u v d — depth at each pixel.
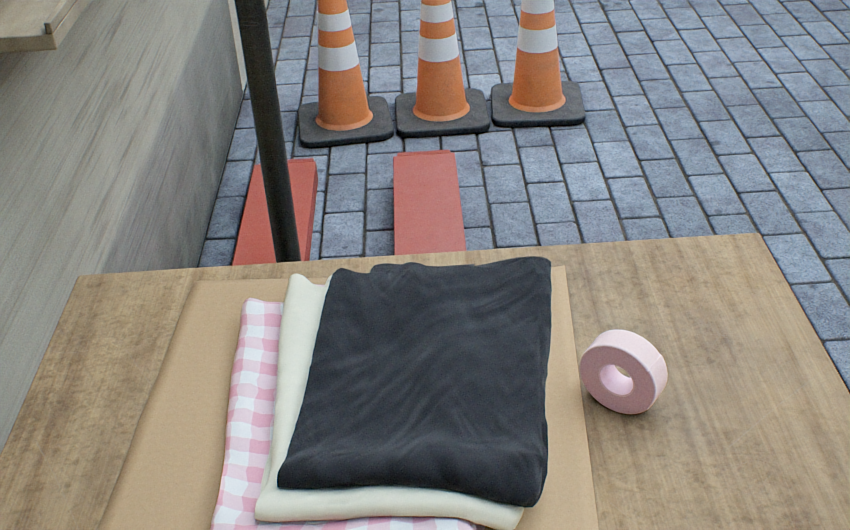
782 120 2.963
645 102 3.102
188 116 2.496
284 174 1.228
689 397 0.894
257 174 2.664
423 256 1.096
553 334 0.971
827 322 2.187
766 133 2.904
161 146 2.218
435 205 2.493
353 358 0.916
